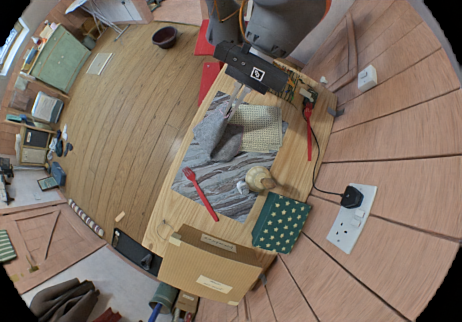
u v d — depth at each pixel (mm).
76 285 407
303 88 463
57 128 1261
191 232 413
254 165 464
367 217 197
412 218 92
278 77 195
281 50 211
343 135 394
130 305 642
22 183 581
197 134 443
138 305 690
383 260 111
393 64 180
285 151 467
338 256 218
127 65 1298
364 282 118
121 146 1242
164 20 1341
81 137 1249
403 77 150
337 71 515
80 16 817
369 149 262
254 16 181
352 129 354
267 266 443
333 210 315
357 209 223
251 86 287
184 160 465
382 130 227
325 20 643
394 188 157
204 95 1254
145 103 1266
